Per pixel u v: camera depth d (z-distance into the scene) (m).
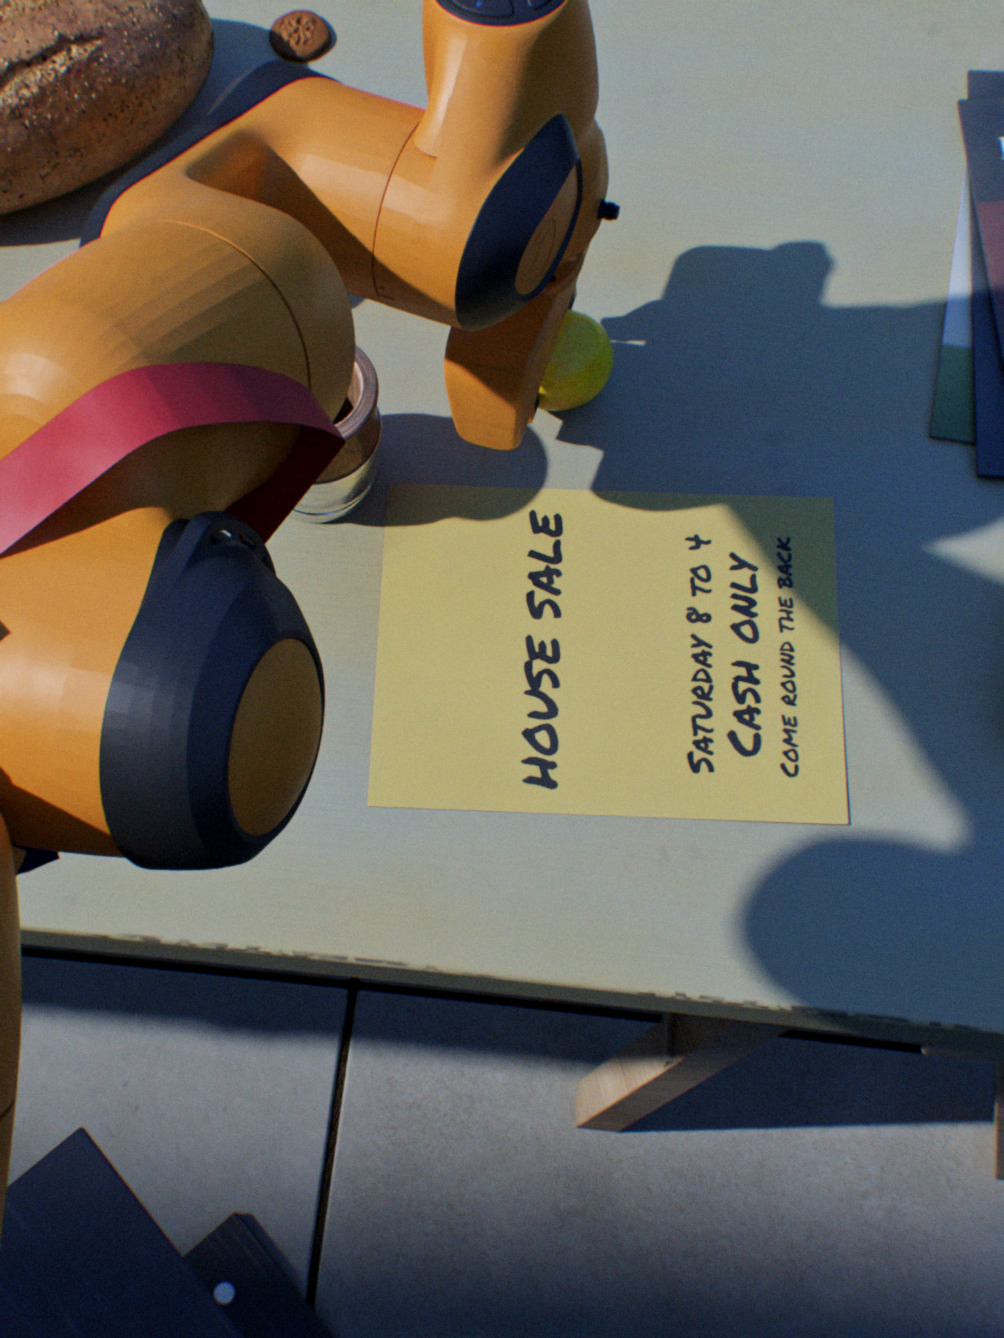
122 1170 1.804
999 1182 1.803
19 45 1.241
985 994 1.101
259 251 0.748
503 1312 1.753
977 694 1.177
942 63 1.374
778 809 1.144
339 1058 1.850
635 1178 1.801
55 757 0.642
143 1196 1.794
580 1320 1.751
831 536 1.220
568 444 1.248
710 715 1.169
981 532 1.222
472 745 1.161
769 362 1.274
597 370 1.219
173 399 0.673
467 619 1.195
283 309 0.740
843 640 1.191
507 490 1.233
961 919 1.119
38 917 1.117
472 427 1.139
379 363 1.273
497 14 0.933
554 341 1.177
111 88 1.264
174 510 0.684
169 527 0.671
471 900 1.122
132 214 0.804
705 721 1.168
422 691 1.175
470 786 1.150
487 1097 1.831
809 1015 1.101
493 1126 1.820
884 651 1.188
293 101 0.968
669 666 1.183
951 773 1.155
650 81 1.369
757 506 1.229
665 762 1.157
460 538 1.219
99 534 0.671
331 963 1.114
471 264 0.943
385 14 1.392
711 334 1.283
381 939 1.112
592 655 1.186
